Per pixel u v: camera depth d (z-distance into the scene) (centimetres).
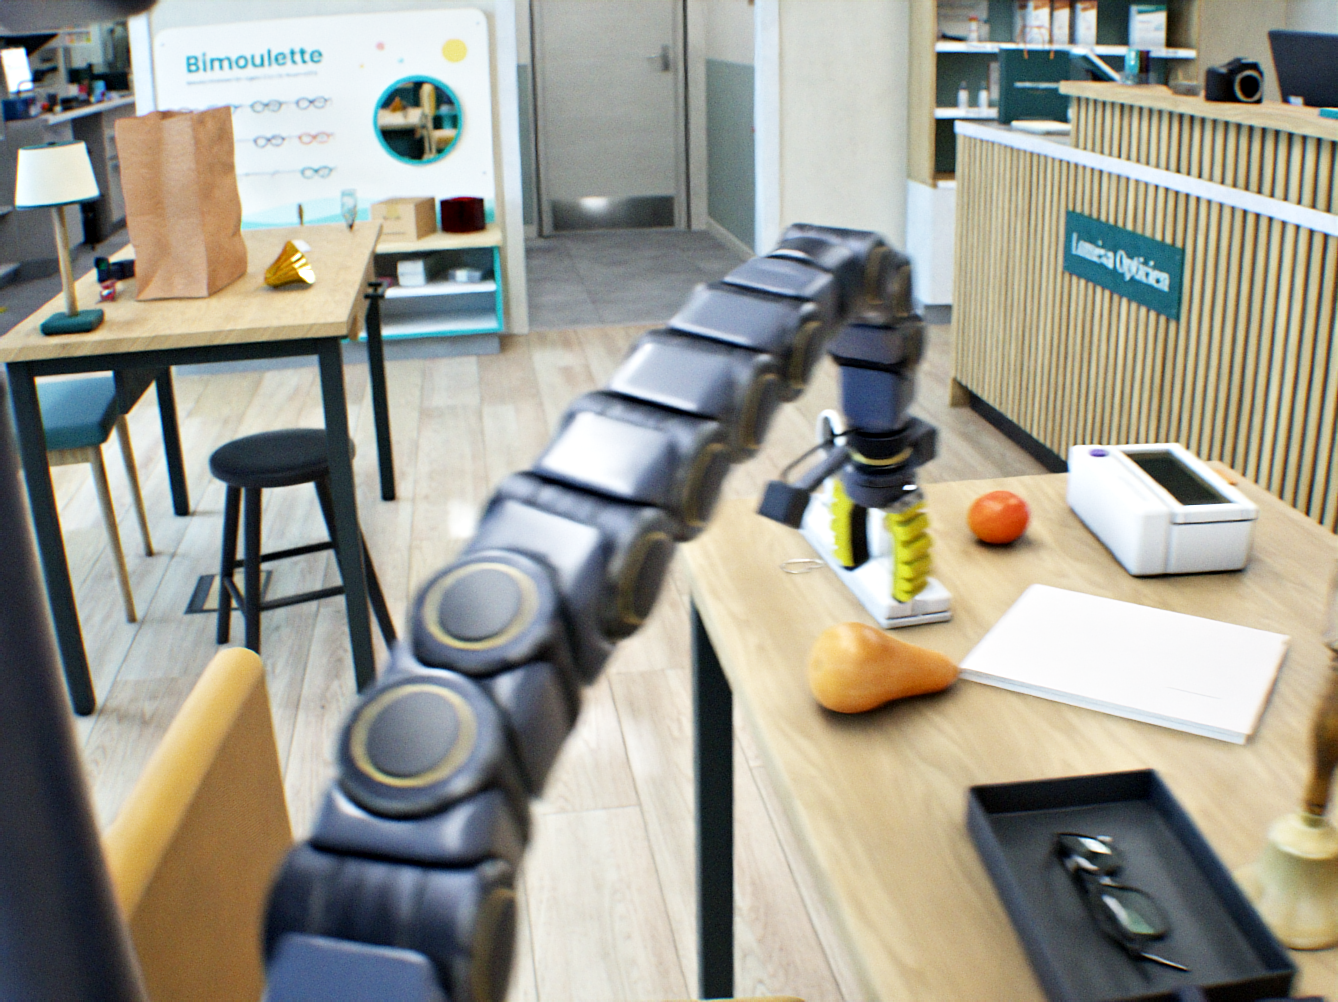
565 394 449.2
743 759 230.0
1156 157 282.8
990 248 385.2
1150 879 75.4
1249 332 252.6
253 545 244.9
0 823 34.3
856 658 92.9
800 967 177.6
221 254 254.7
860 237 69.6
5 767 34.0
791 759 90.7
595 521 49.0
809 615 112.3
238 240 265.3
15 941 35.5
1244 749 89.3
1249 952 68.4
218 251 252.9
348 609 245.3
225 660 90.0
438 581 46.8
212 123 247.6
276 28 475.2
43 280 697.2
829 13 512.8
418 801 40.4
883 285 70.7
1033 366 360.2
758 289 63.0
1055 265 341.3
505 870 40.7
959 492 139.6
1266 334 246.7
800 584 118.3
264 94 482.6
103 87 900.5
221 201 254.2
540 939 184.1
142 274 246.1
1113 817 81.8
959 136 398.8
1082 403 331.6
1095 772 87.6
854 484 85.7
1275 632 106.3
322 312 230.8
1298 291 234.6
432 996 36.9
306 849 40.3
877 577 113.3
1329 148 220.0
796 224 71.6
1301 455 239.5
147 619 285.1
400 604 292.4
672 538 51.8
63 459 269.7
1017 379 372.0
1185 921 71.4
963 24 521.3
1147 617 107.8
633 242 737.7
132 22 466.3
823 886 79.1
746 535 129.4
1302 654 102.4
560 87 738.8
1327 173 221.5
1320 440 231.6
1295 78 272.6
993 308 386.7
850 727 94.6
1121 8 529.6
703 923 148.4
